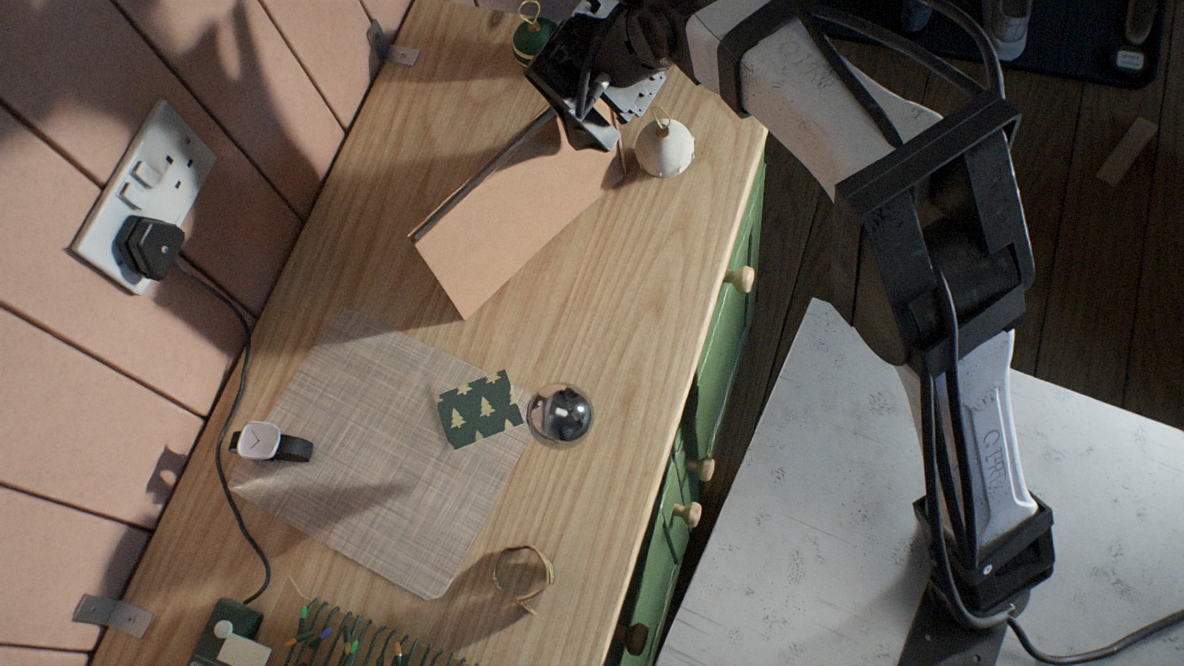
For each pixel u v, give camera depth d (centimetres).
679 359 90.1
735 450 163.9
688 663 78.5
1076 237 171.3
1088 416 82.3
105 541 84.7
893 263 47.9
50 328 72.8
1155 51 181.6
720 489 161.5
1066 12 189.9
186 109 80.8
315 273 99.2
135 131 75.8
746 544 81.7
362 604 84.8
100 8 69.5
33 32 64.6
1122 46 185.1
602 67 74.6
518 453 88.3
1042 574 70.0
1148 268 167.2
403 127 105.2
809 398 86.1
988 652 75.0
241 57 86.0
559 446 80.1
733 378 156.3
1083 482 80.1
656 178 98.4
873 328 53.0
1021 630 70.3
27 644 78.8
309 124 99.1
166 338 85.8
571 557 84.0
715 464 163.4
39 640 79.8
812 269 175.5
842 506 81.9
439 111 105.4
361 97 107.7
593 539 84.4
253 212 93.5
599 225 97.0
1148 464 80.0
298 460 90.4
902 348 50.6
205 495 90.9
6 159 65.1
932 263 49.5
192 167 82.0
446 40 109.4
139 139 75.6
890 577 79.1
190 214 84.7
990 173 47.7
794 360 87.8
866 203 46.2
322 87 99.7
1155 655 74.3
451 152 103.0
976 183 47.7
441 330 94.6
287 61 92.8
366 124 106.1
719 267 93.4
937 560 55.2
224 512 89.9
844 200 46.8
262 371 95.4
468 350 93.3
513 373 91.7
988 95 47.1
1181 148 175.6
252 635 83.9
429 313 95.5
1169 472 79.5
